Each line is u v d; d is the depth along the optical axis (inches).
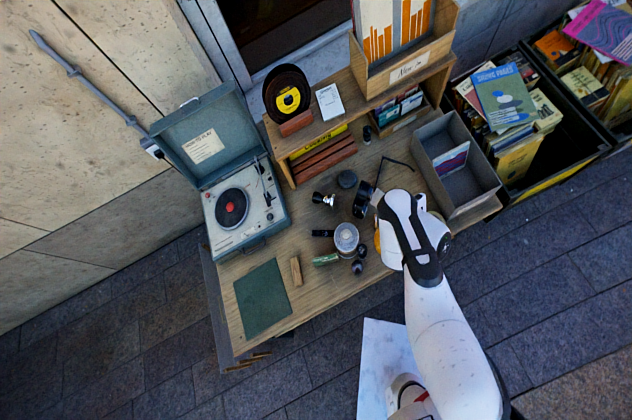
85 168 52.27
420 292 18.74
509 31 74.82
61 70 39.19
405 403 31.64
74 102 42.87
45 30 35.49
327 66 61.32
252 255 44.75
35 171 49.00
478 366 15.07
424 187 42.79
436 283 18.56
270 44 66.92
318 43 62.42
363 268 40.76
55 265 70.05
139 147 53.47
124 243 74.60
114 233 69.77
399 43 38.30
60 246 65.54
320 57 62.54
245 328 41.17
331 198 42.31
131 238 74.21
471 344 16.02
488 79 48.60
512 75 47.95
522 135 45.88
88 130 46.97
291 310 40.72
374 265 40.59
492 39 74.54
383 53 38.42
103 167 53.65
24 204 53.21
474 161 40.30
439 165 40.15
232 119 42.41
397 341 41.48
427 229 25.91
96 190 57.20
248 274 43.71
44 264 68.16
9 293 71.27
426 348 16.83
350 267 41.17
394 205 23.90
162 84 46.01
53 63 38.28
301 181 46.38
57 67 38.77
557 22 52.28
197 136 42.15
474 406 14.14
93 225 64.57
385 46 37.81
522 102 46.08
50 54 36.54
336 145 46.39
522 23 74.67
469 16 63.88
